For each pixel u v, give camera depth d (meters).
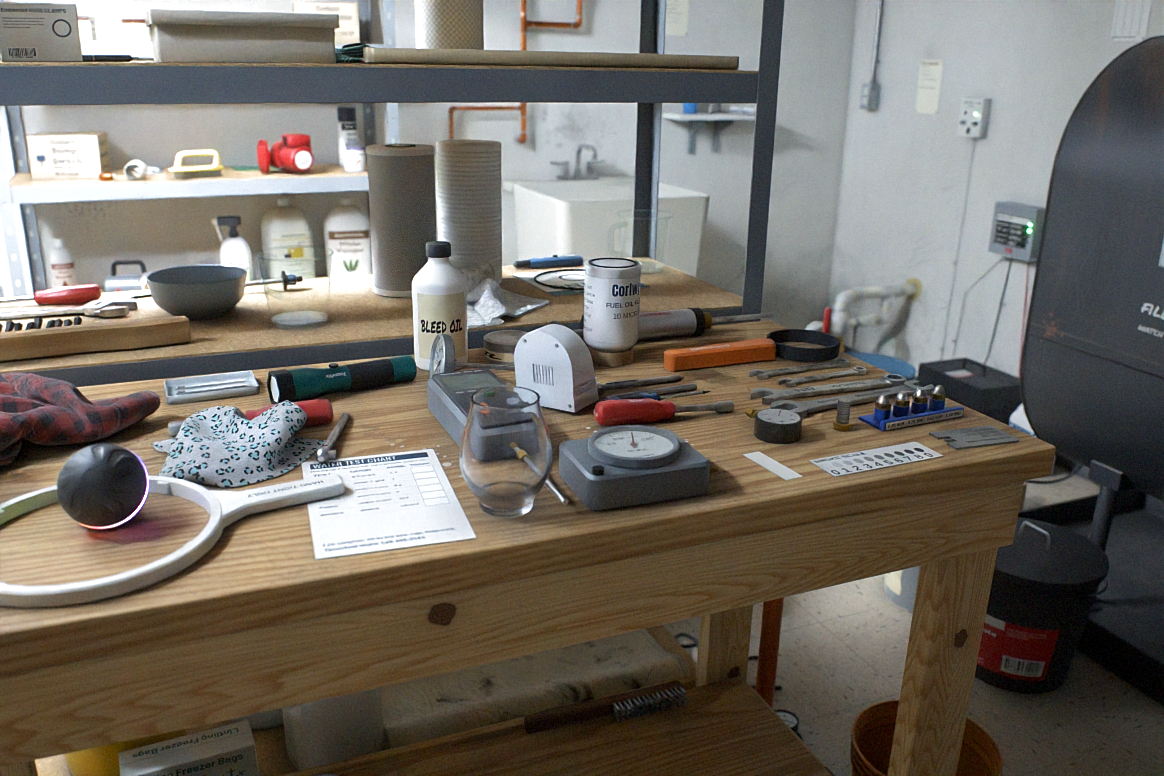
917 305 3.920
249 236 3.387
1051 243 2.296
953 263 3.689
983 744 1.617
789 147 4.136
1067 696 2.097
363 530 0.865
